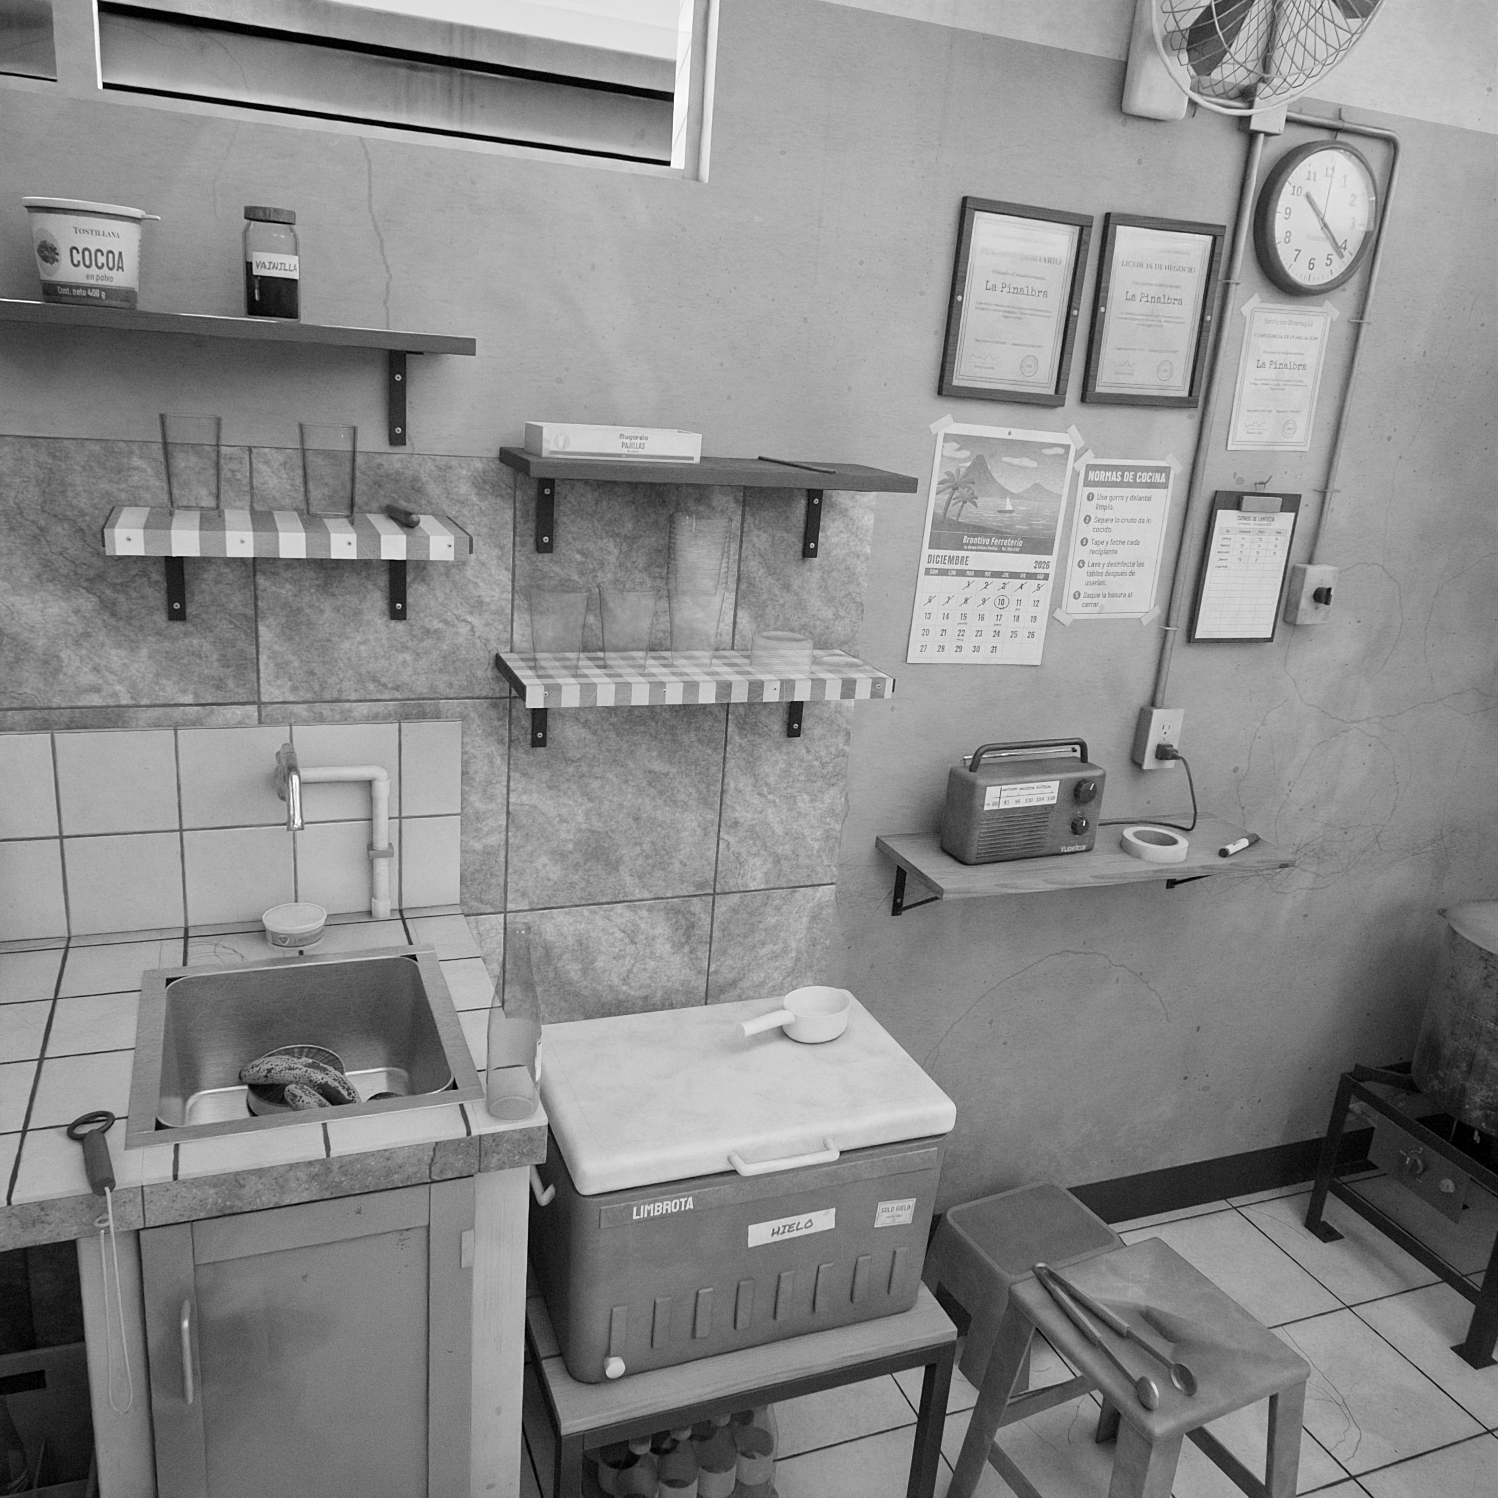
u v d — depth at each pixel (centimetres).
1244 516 233.4
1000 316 205.0
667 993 220.7
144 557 170.1
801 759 216.5
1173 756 235.8
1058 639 228.7
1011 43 192.7
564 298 179.9
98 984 167.7
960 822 215.6
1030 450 214.8
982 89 193.2
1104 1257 200.4
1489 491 256.7
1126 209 208.1
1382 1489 217.6
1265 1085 285.9
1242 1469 196.1
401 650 186.3
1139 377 218.0
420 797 192.2
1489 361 246.4
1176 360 219.7
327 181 164.8
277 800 184.5
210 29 304.8
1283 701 253.2
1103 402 215.5
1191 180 210.9
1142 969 261.0
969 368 205.7
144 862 180.2
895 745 222.7
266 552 156.1
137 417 164.9
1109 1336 183.8
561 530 189.6
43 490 163.4
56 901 177.4
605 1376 171.8
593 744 201.8
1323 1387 239.1
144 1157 134.3
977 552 217.0
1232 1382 177.1
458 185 170.6
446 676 189.9
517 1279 156.0
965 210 196.3
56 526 165.2
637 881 212.0
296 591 178.4
